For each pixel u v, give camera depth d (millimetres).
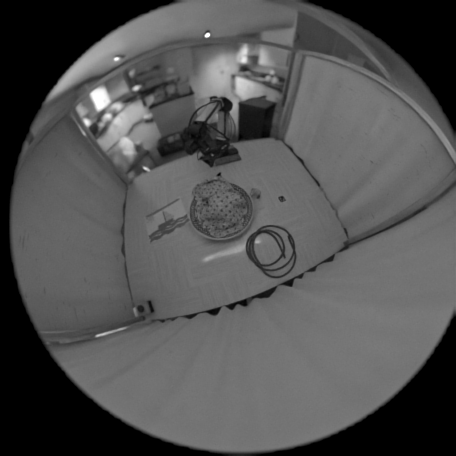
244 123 1704
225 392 65
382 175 360
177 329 383
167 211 740
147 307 486
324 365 74
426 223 116
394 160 266
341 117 424
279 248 674
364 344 64
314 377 58
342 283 269
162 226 703
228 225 622
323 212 760
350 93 277
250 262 646
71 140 187
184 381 81
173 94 1532
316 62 278
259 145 980
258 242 684
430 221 98
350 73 183
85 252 321
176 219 720
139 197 781
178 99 1447
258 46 1215
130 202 767
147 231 683
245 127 1765
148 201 768
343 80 250
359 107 292
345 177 597
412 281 70
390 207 363
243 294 586
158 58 1210
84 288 245
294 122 787
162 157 2001
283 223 726
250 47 1393
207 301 567
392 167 288
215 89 3173
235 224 646
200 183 717
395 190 310
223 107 556
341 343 97
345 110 374
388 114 172
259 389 72
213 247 670
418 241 111
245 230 707
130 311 476
